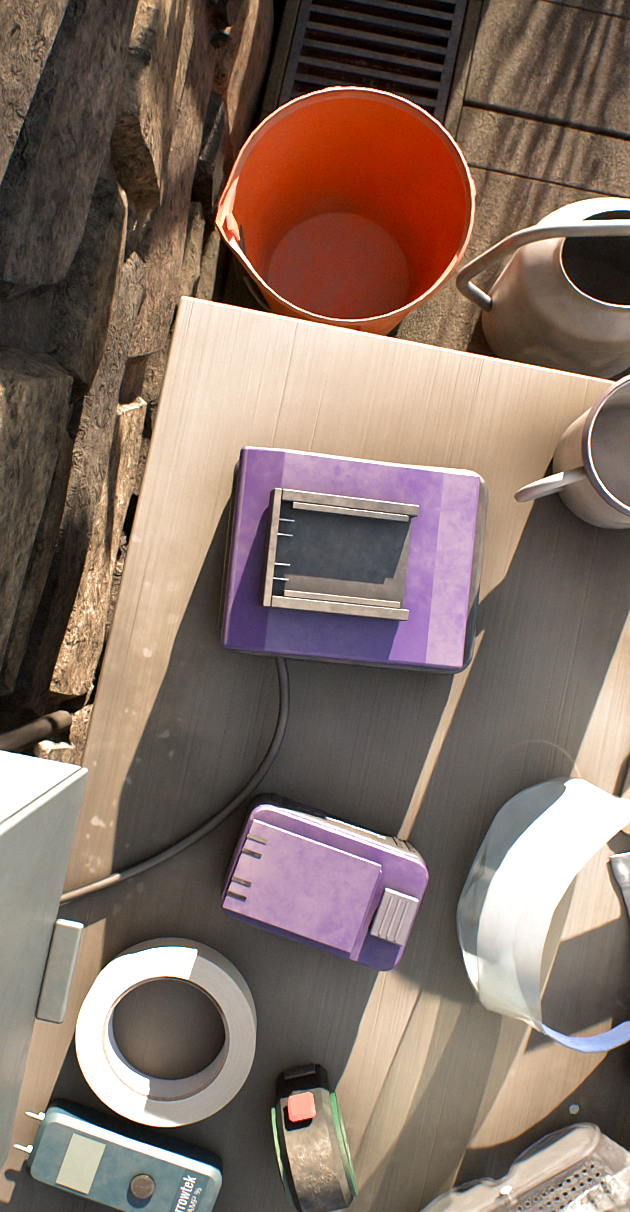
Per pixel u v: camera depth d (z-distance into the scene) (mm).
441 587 599
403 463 620
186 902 638
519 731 642
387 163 1318
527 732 642
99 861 639
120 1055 631
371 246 1458
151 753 642
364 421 649
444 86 1472
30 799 382
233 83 1279
